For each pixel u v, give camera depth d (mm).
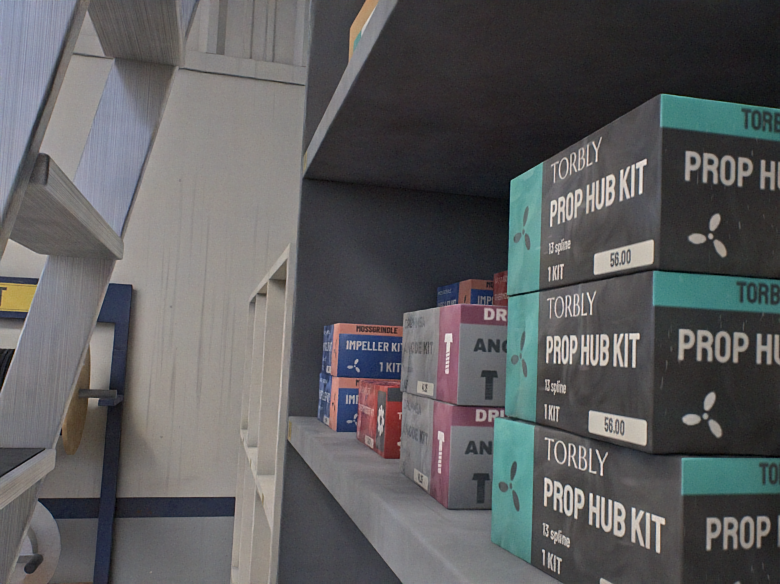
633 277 243
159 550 2206
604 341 260
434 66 567
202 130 2327
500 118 683
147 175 2275
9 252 2165
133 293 2240
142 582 2188
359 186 974
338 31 982
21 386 800
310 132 963
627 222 251
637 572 240
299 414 932
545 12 472
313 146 855
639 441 234
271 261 2350
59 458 2157
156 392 2236
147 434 2221
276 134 2384
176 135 2306
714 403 233
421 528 360
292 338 938
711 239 237
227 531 2257
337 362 779
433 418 447
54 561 1858
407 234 985
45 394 806
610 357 255
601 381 260
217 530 2250
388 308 971
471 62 556
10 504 790
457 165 857
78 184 829
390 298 973
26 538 1796
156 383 2238
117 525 2183
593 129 703
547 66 558
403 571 365
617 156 260
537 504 302
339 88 683
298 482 926
